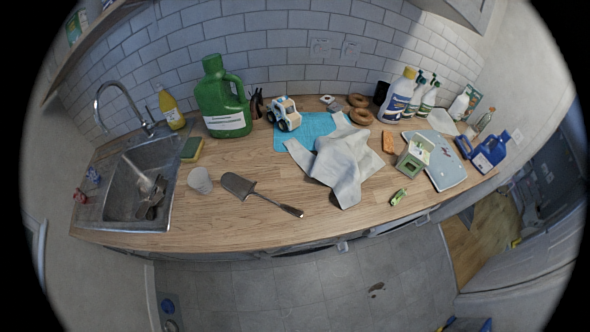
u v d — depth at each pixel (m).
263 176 0.465
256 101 0.548
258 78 0.590
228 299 0.925
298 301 0.975
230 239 0.363
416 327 0.790
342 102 0.699
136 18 0.167
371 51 0.544
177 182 0.431
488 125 0.642
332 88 0.700
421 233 1.285
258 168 0.479
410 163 0.472
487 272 0.787
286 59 0.545
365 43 0.511
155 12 0.198
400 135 0.614
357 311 0.934
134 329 0.351
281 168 0.484
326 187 0.460
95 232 0.261
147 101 0.479
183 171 0.454
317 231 0.392
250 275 1.052
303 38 0.478
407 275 1.077
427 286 1.000
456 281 0.973
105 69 0.228
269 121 0.585
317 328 0.860
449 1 0.121
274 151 0.516
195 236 0.354
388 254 1.186
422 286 1.006
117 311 0.308
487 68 0.479
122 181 0.469
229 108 0.434
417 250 1.196
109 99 0.345
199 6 0.267
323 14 0.398
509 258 0.617
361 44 0.506
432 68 0.604
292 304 0.960
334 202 0.437
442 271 1.061
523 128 0.337
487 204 1.487
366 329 0.842
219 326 0.785
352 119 0.619
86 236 0.230
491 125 0.615
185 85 0.508
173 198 0.401
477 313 0.514
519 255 0.480
